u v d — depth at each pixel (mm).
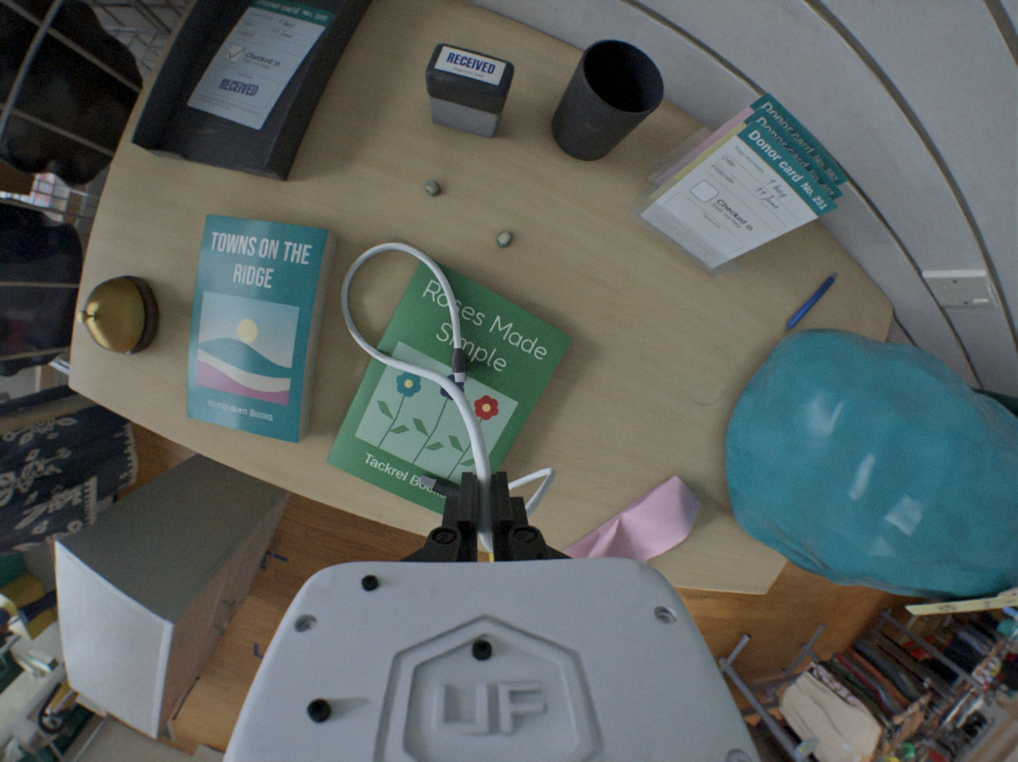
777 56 187
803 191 204
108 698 529
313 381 313
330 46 223
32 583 703
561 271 325
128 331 241
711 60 227
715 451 396
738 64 216
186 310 277
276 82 239
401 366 270
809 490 255
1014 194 130
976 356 349
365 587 73
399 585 76
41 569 734
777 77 207
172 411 294
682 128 308
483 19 257
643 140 306
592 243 323
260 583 1316
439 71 204
